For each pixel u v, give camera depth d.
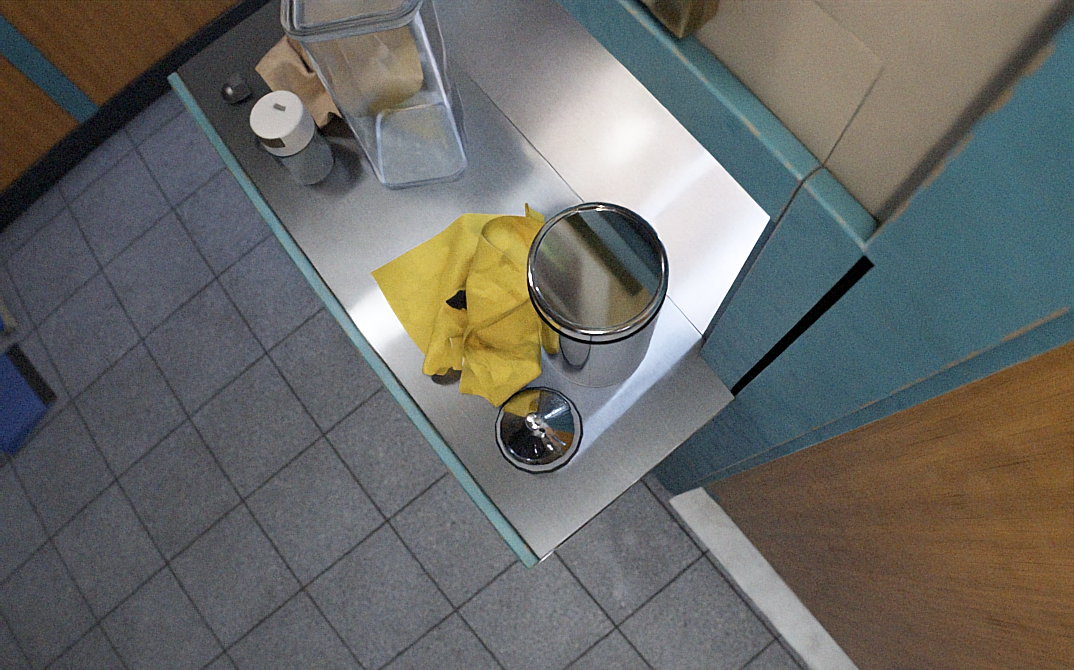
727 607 1.728
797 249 0.434
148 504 1.760
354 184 0.806
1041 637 0.665
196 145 1.977
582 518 0.732
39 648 1.668
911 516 0.765
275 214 0.800
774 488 1.196
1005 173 0.253
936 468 0.638
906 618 1.041
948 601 0.836
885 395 0.464
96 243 1.912
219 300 1.878
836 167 0.376
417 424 0.750
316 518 1.762
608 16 0.427
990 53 0.242
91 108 1.850
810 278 0.445
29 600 1.695
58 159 1.893
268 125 0.698
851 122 0.340
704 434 1.000
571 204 0.802
